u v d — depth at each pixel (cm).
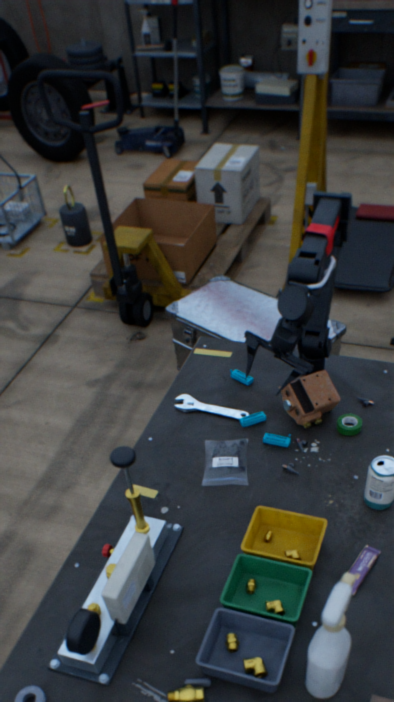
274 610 116.9
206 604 121.1
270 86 488.7
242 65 498.7
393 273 350.5
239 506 136.5
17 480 277.6
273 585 122.5
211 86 558.5
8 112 588.8
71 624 102.9
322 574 123.8
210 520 134.5
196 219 367.3
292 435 149.7
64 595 124.5
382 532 129.5
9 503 269.1
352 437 147.9
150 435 152.8
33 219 427.7
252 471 142.9
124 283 315.1
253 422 152.0
